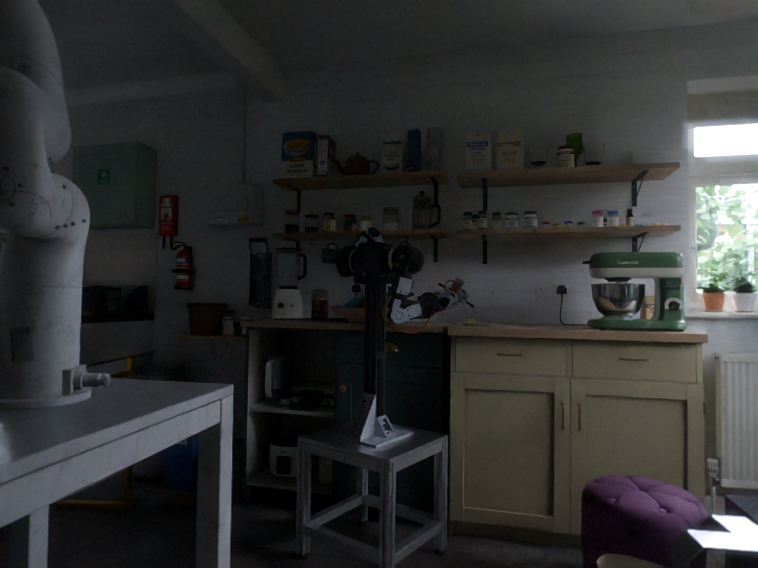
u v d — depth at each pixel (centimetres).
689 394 188.8
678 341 189.6
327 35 252.1
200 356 297.8
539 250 251.4
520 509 203.3
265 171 291.8
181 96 308.4
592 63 248.5
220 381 293.8
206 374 296.3
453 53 266.4
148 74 298.5
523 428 204.2
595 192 245.8
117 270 314.4
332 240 278.4
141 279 309.6
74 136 328.1
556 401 200.7
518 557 193.5
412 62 271.9
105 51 270.8
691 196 251.1
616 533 152.3
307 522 191.1
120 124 319.2
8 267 63.2
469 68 263.9
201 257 300.3
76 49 268.9
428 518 197.5
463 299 200.6
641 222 240.0
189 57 276.8
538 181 244.8
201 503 77.5
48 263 64.3
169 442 64.3
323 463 239.4
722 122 240.6
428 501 217.5
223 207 284.9
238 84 295.6
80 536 205.1
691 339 188.5
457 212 262.6
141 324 295.6
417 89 270.6
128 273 312.2
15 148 56.9
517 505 203.6
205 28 215.1
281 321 243.7
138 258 310.7
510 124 257.5
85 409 61.6
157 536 206.4
